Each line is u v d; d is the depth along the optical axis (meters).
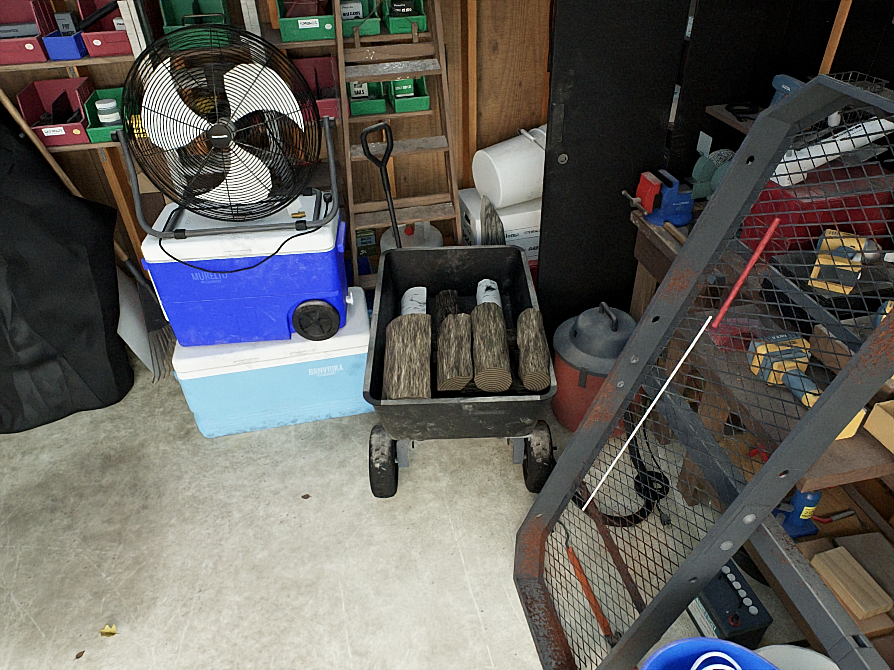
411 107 2.563
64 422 2.580
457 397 1.984
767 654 1.449
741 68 2.085
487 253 2.586
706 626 1.754
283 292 2.153
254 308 2.189
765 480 1.143
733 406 1.344
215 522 2.162
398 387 1.891
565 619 1.849
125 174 2.888
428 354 1.959
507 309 2.581
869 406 1.284
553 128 2.049
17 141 2.174
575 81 1.997
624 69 2.007
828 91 1.182
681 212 2.173
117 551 2.082
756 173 1.341
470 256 2.591
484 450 2.386
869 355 0.993
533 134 2.735
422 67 2.335
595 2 1.869
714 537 1.224
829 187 1.533
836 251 1.154
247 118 2.088
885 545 1.719
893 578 1.642
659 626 1.403
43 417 2.547
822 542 1.733
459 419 1.945
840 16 1.734
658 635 1.429
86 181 2.875
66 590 1.975
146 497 2.258
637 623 1.388
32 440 2.503
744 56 2.063
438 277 2.631
